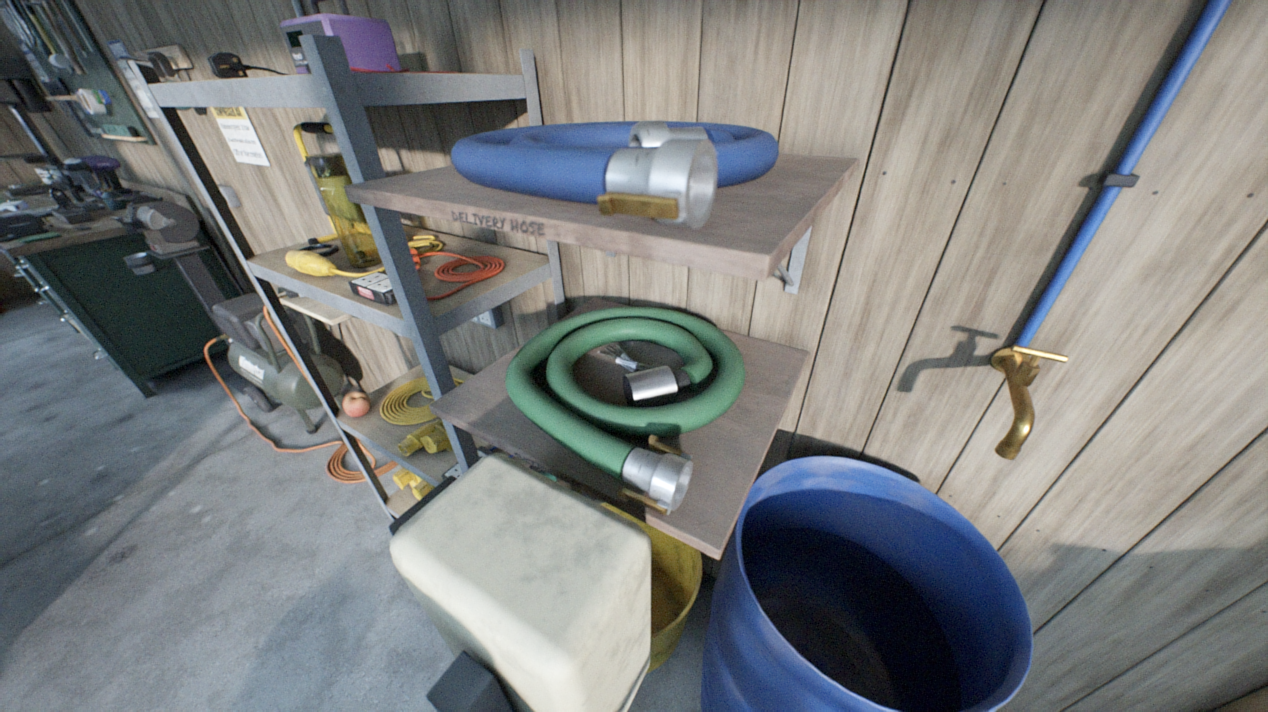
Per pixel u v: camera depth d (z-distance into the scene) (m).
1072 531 0.750
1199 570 0.674
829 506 0.957
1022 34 0.495
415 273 0.713
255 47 1.293
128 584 1.452
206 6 1.318
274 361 1.784
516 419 0.681
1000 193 0.575
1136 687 0.834
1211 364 0.550
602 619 0.382
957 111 0.558
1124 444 0.644
